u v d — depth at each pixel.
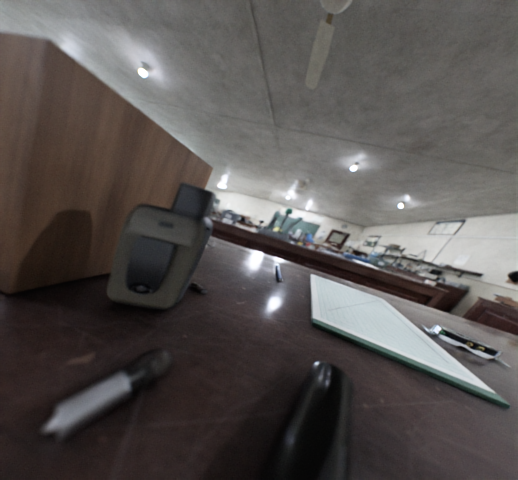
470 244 3.294
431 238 4.304
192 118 2.904
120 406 0.079
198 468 0.067
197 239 0.126
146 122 0.140
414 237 4.931
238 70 1.678
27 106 0.091
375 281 1.486
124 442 0.068
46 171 0.104
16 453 0.059
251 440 0.081
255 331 0.161
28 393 0.074
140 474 0.062
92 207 0.136
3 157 0.100
